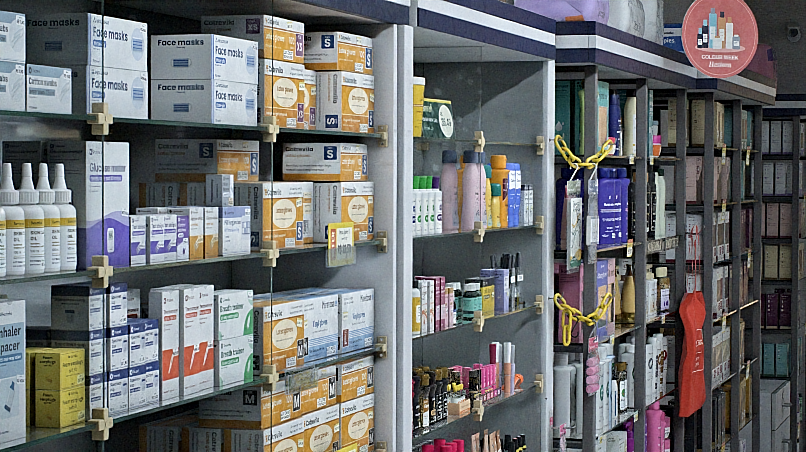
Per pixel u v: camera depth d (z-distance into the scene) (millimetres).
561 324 5030
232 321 3070
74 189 2601
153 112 3012
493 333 5024
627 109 5965
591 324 5105
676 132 6569
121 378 2693
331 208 3565
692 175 6881
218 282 3770
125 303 2706
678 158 6568
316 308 3452
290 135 3793
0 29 2363
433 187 4161
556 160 5193
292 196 3313
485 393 4579
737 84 7031
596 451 5435
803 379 10400
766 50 9577
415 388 4033
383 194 3740
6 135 2972
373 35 3739
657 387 6393
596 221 5117
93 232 2617
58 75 2510
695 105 6969
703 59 5890
